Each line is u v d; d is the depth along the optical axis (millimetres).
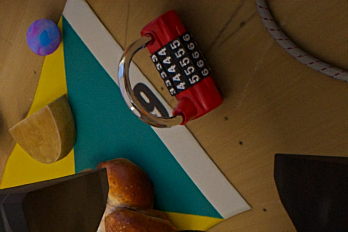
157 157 419
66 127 489
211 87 304
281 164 149
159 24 297
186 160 388
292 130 290
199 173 384
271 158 316
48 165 619
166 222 429
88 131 489
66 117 484
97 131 475
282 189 150
